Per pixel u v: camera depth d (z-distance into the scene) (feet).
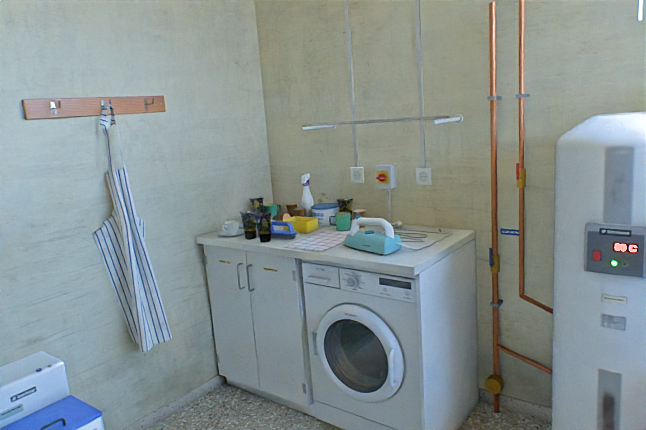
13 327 6.813
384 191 8.958
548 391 7.880
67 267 7.335
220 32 9.286
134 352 8.272
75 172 7.347
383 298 7.086
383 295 7.054
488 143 7.691
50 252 7.136
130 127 7.987
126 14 7.825
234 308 8.968
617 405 5.771
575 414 6.172
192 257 9.081
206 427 8.458
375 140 8.866
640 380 5.618
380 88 8.610
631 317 5.520
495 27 7.306
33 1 6.775
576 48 6.743
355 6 8.592
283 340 8.366
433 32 7.868
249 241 8.381
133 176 8.077
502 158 7.608
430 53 7.963
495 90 7.304
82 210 7.460
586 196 5.593
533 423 7.928
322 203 9.459
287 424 8.373
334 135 9.370
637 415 5.703
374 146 8.902
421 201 8.560
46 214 7.064
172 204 8.684
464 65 7.679
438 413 7.286
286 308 8.177
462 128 7.888
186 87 8.771
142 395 8.436
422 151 8.344
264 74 10.102
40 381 6.425
